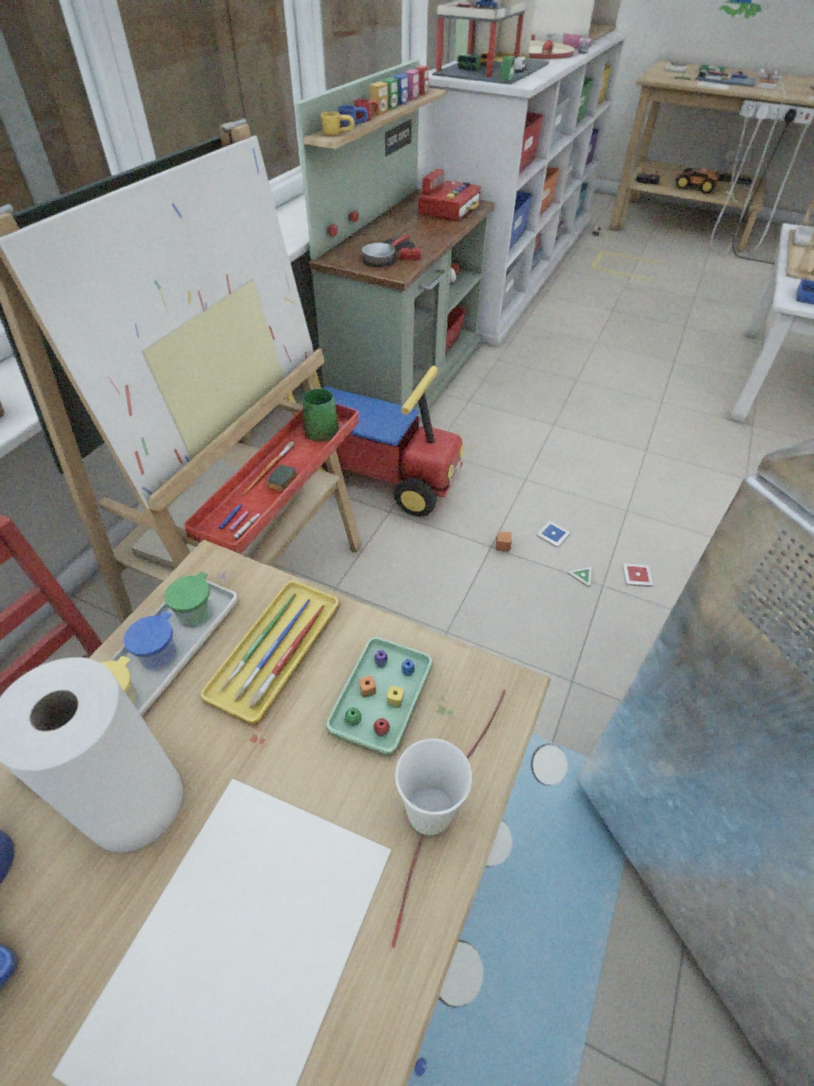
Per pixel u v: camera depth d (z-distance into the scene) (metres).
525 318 2.731
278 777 0.737
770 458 0.630
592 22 2.935
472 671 0.844
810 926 0.765
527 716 0.799
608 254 3.252
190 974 0.598
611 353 2.537
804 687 0.662
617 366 2.467
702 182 3.235
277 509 1.166
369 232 1.934
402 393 1.976
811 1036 0.827
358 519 1.833
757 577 0.675
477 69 2.061
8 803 0.708
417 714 0.798
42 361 0.917
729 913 0.915
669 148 3.644
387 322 1.812
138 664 0.837
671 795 0.961
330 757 0.756
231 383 1.144
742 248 3.306
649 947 1.095
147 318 0.951
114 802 0.592
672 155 3.661
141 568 1.318
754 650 0.712
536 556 1.745
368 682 0.808
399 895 0.652
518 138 2.013
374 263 1.752
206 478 1.487
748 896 0.861
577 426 2.179
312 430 1.311
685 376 2.427
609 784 1.137
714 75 3.058
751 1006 0.936
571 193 2.953
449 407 2.243
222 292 1.080
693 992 1.049
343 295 1.814
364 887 0.656
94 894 0.646
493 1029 1.009
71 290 0.832
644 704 0.952
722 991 0.999
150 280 0.942
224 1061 0.553
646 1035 1.007
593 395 2.318
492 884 1.161
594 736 1.373
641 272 3.103
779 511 0.623
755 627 0.700
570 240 3.256
